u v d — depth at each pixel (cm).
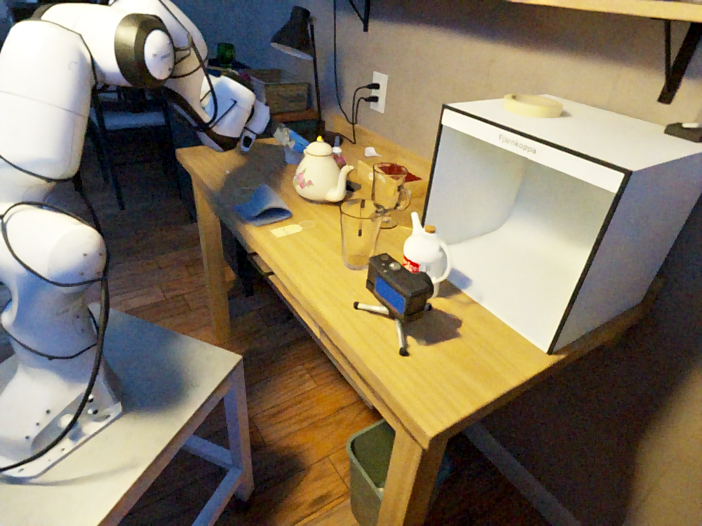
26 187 61.9
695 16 57.5
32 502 65.2
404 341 72.7
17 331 64.4
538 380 71.1
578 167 60.5
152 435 75.7
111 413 77.8
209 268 156.9
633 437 98.9
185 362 89.9
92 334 73.7
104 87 71.8
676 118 77.1
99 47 63.0
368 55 141.9
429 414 60.8
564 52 90.2
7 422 67.8
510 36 99.2
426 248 77.5
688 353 85.0
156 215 257.2
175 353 91.8
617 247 65.5
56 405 69.8
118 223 246.2
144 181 294.7
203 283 206.2
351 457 107.0
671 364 88.1
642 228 67.4
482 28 104.7
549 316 80.6
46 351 67.1
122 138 246.0
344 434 144.2
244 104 103.5
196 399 82.6
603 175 58.0
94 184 285.1
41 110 57.0
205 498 123.7
